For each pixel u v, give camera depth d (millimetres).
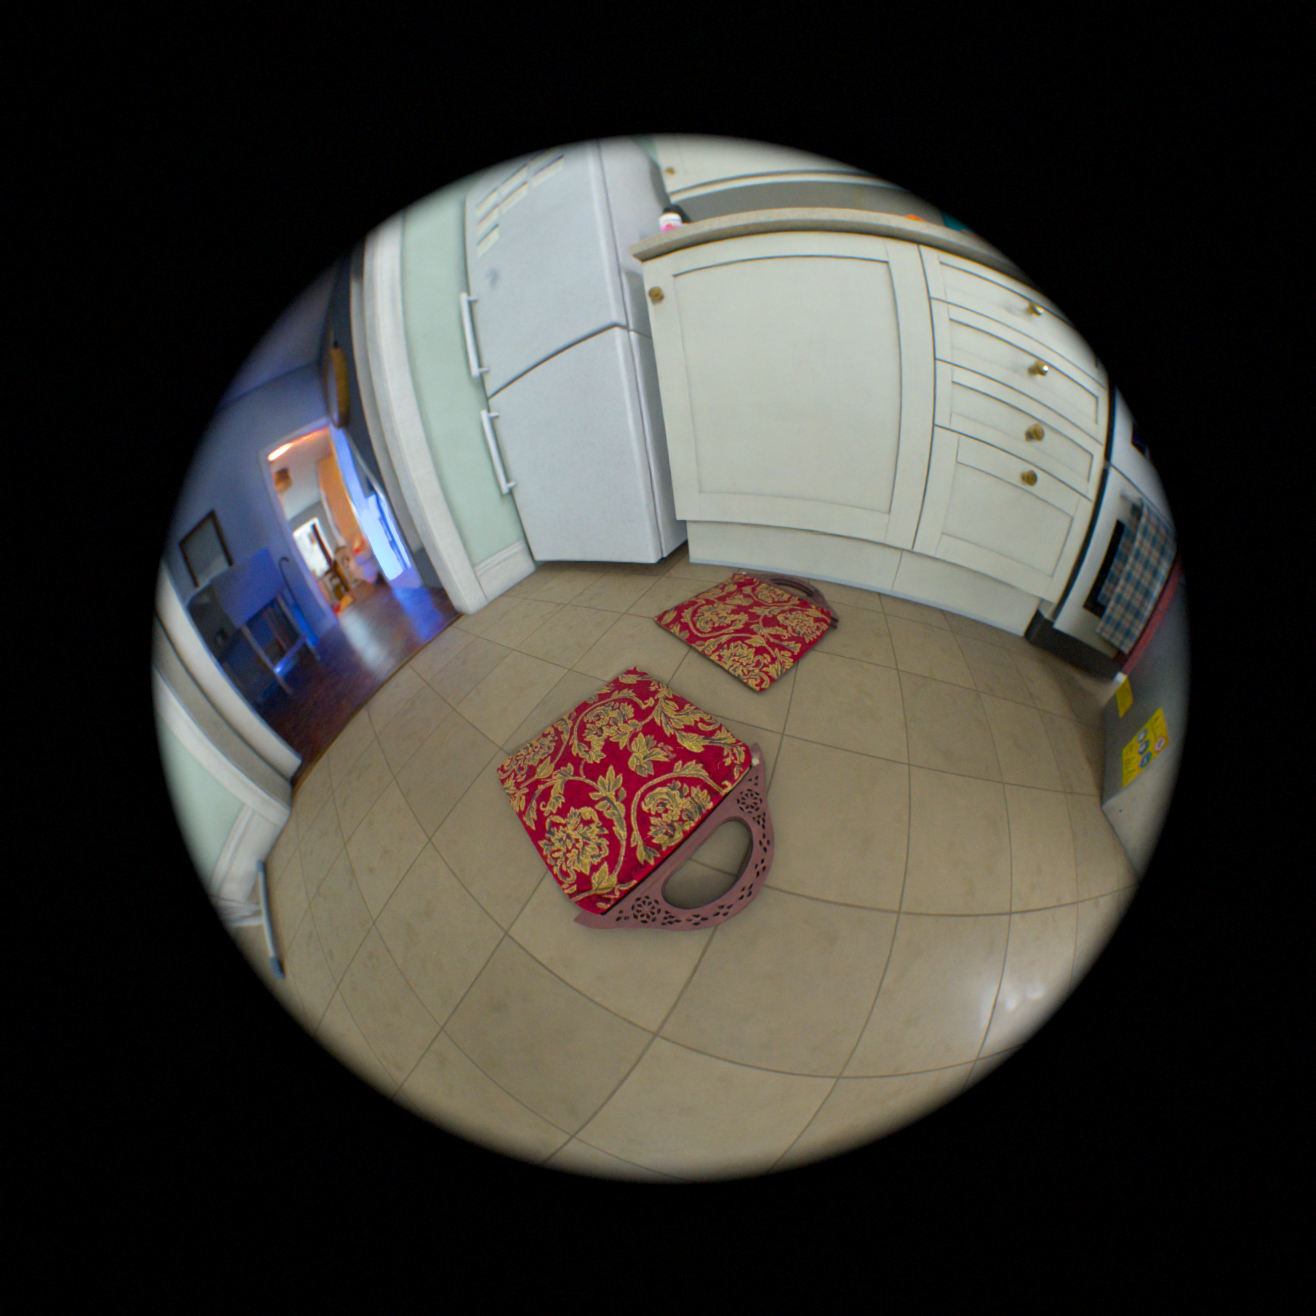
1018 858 124
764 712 400
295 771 323
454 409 492
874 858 218
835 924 177
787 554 684
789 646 468
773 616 529
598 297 281
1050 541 217
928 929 131
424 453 472
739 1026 114
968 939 95
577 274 232
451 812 310
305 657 1118
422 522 587
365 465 808
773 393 395
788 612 542
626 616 642
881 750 316
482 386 526
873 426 348
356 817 274
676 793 305
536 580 915
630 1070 77
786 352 320
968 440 243
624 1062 85
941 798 238
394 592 1481
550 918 213
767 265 177
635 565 869
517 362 440
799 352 309
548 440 602
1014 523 270
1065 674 268
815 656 472
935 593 524
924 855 197
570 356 410
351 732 444
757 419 450
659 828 277
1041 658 332
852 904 188
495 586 857
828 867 226
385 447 730
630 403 474
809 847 249
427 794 331
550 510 773
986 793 212
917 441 313
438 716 466
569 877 238
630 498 644
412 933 158
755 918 203
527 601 794
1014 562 308
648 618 624
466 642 672
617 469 600
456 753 394
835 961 146
